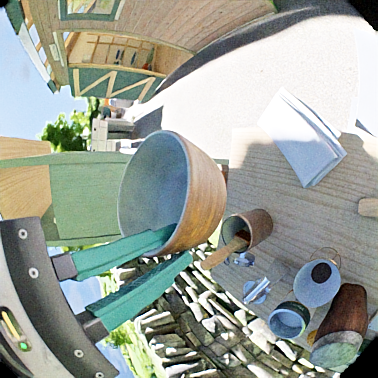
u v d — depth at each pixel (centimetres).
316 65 55.7
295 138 26.4
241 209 47.3
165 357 54.1
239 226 42.4
